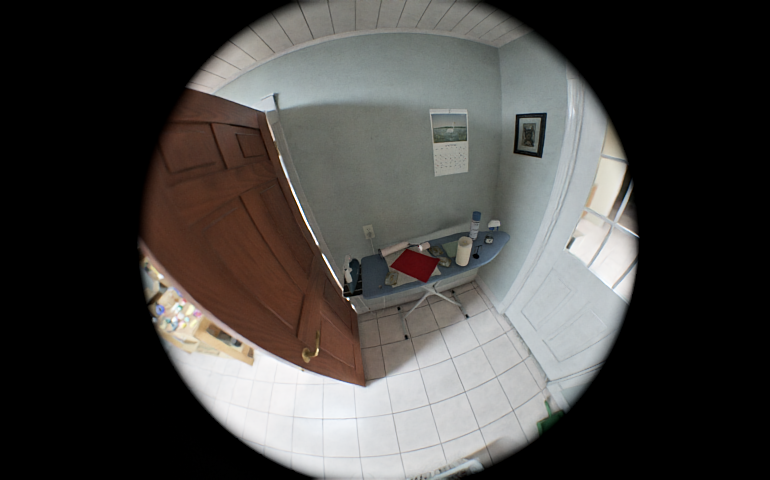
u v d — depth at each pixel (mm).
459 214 1165
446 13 312
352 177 878
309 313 674
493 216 1219
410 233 1177
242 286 342
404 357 1170
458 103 718
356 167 851
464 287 1674
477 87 662
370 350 1269
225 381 860
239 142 396
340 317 1098
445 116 754
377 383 1003
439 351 1154
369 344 1322
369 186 928
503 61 530
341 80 575
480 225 1274
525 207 850
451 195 1061
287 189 774
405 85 637
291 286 605
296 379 1030
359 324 1524
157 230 121
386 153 837
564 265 623
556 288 689
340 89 601
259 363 1126
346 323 1178
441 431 613
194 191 217
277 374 1051
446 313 1459
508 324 1165
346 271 875
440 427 639
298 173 796
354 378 853
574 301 544
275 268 528
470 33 433
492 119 786
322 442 584
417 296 1651
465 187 1044
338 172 846
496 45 483
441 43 502
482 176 1015
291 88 538
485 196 1116
